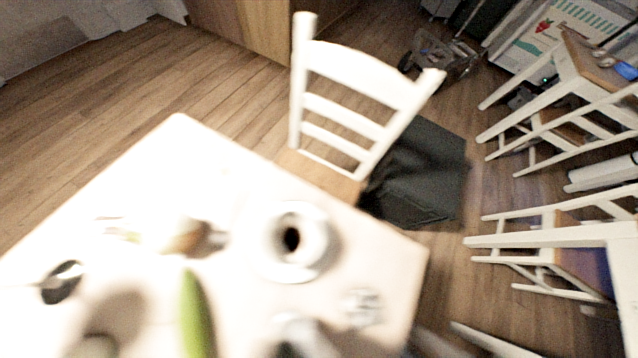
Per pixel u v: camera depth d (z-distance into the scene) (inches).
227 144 14.82
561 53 44.72
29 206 34.91
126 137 44.36
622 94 31.81
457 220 49.00
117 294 9.85
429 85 14.10
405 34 88.52
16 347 8.26
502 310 40.95
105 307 9.53
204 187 13.13
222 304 10.50
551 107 48.76
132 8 58.55
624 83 37.08
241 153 14.68
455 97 72.56
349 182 28.25
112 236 10.96
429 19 97.94
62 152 40.36
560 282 46.18
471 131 65.35
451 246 45.63
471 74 82.86
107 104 47.38
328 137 24.72
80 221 10.98
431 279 41.56
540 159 65.81
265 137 50.42
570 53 41.20
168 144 14.05
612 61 36.52
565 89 40.21
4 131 40.15
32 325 8.70
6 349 8.17
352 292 11.57
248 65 61.42
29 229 33.34
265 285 11.26
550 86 82.65
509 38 77.38
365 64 15.24
